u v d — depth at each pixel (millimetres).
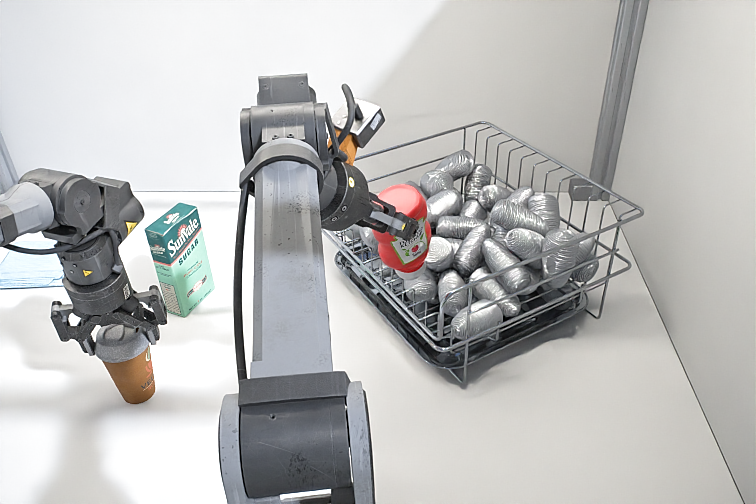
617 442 915
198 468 900
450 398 988
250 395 379
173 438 943
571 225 1174
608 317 1124
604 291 1079
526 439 924
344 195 662
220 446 363
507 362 1045
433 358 1039
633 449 905
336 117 686
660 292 1124
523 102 1350
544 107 1354
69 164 1488
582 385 1002
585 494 851
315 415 373
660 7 1132
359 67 1325
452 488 864
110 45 1325
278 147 517
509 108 1359
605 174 1400
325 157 558
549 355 1055
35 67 1360
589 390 993
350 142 674
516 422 948
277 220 478
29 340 1120
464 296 1008
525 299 1152
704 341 952
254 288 442
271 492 376
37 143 1462
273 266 448
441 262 1031
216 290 1216
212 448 927
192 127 1420
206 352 1084
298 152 517
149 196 1502
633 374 1017
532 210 1120
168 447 930
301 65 1329
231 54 1323
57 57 1345
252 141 540
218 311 1167
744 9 841
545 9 1243
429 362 1005
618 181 1361
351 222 696
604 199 1424
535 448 911
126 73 1357
